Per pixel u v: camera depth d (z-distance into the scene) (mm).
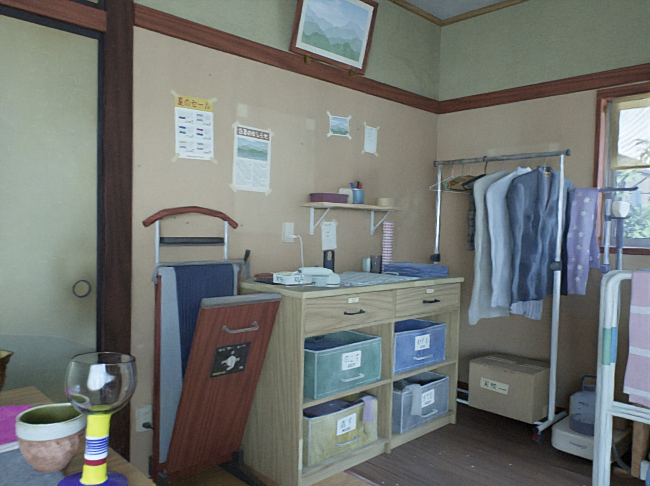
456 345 2800
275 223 2556
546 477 2231
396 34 3137
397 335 2489
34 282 1832
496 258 2667
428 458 2390
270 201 2529
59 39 1854
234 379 1974
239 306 1836
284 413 2090
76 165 1912
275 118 2528
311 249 2731
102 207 1984
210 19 2258
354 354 2239
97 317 1988
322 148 2754
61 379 1908
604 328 1550
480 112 3257
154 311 1959
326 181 2785
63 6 1837
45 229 1849
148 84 2077
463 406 3103
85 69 1919
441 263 3474
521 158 2766
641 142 2639
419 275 2660
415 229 3356
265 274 2320
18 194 1785
